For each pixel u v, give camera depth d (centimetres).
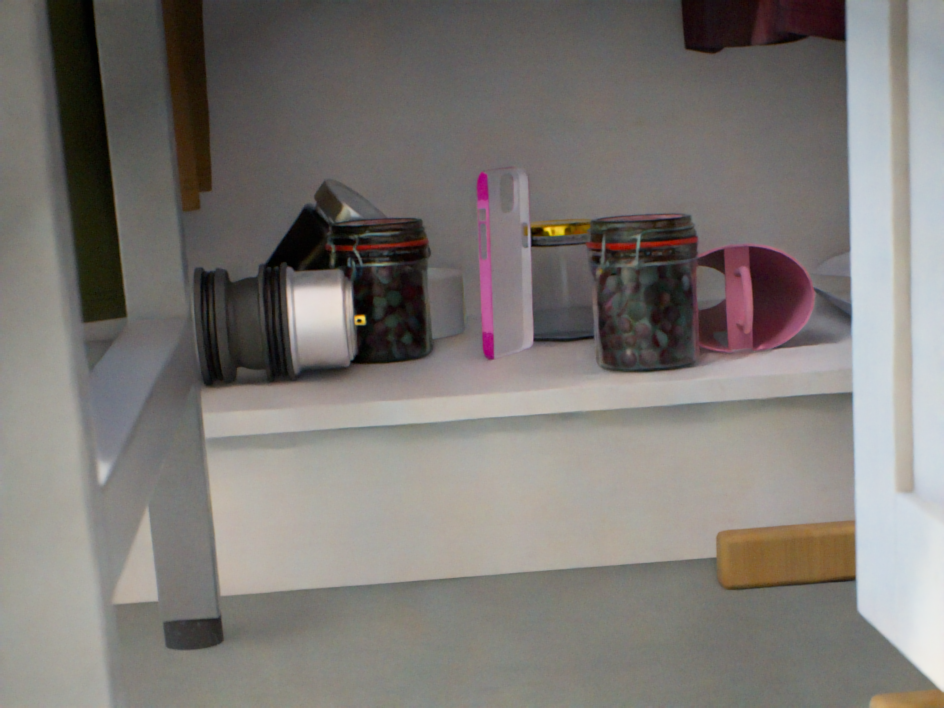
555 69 199.9
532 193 202.6
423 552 156.1
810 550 147.8
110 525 75.4
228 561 154.6
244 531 154.1
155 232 133.1
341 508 154.5
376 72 198.0
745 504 158.1
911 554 88.4
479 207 165.3
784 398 156.3
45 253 67.4
